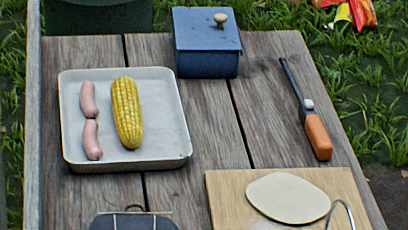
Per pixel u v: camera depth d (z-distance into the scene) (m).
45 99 1.884
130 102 1.796
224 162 1.742
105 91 1.909
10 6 3.812
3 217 0.654
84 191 1.656
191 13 2.054
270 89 1.950
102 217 1.566
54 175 1.688
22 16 3.898
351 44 3.770
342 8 3.898
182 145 1.764
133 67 1.997
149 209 1.627
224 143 1.790
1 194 0.642
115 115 1.793
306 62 2.044
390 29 3.946
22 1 3.935
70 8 2.299
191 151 1.711
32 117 1.627
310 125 1.794
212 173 1.682
